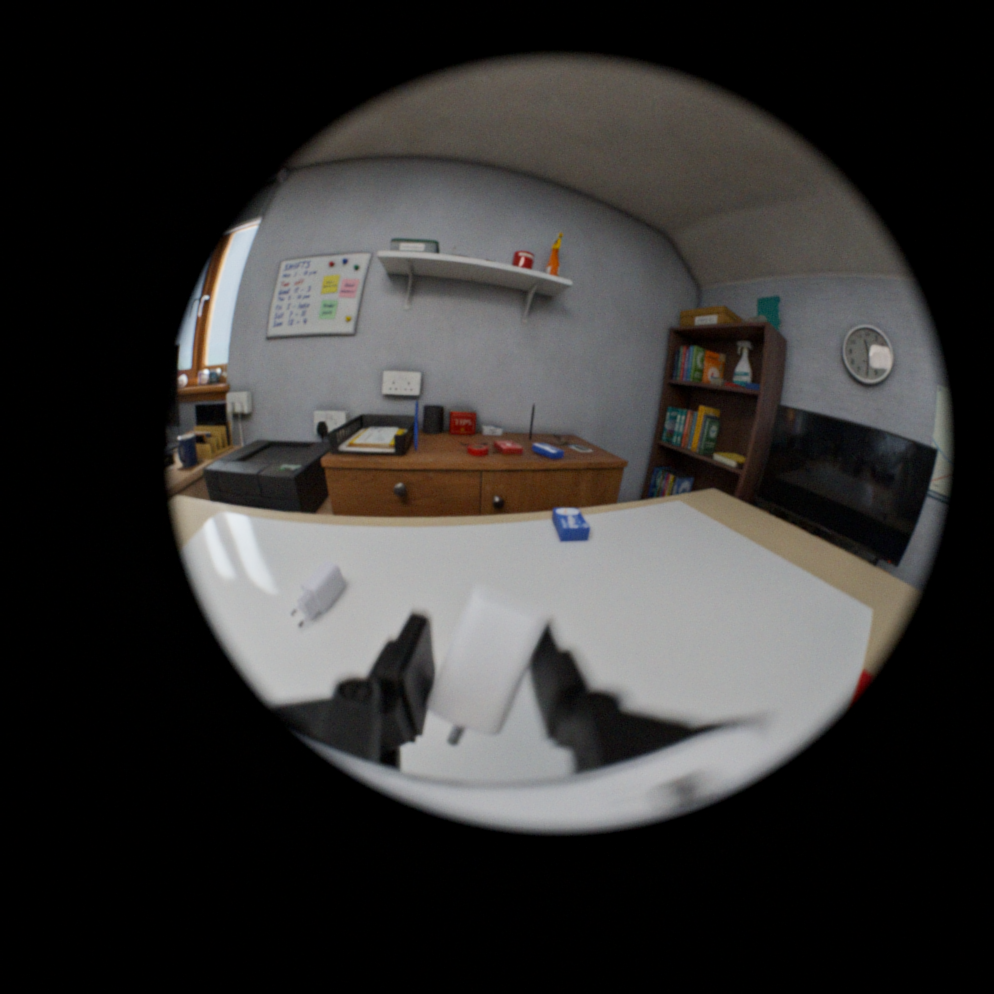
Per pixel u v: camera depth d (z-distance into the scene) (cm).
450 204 72.7
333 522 33.5
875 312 43.8
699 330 116.0
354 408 81.4
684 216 92.2
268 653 8.6
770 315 88.1
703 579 34.1
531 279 84.1
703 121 30.5
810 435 69.2
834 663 11.9
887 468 39.3
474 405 101.6
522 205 84.0
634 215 103.1
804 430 71.6
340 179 45.5
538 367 108.3
